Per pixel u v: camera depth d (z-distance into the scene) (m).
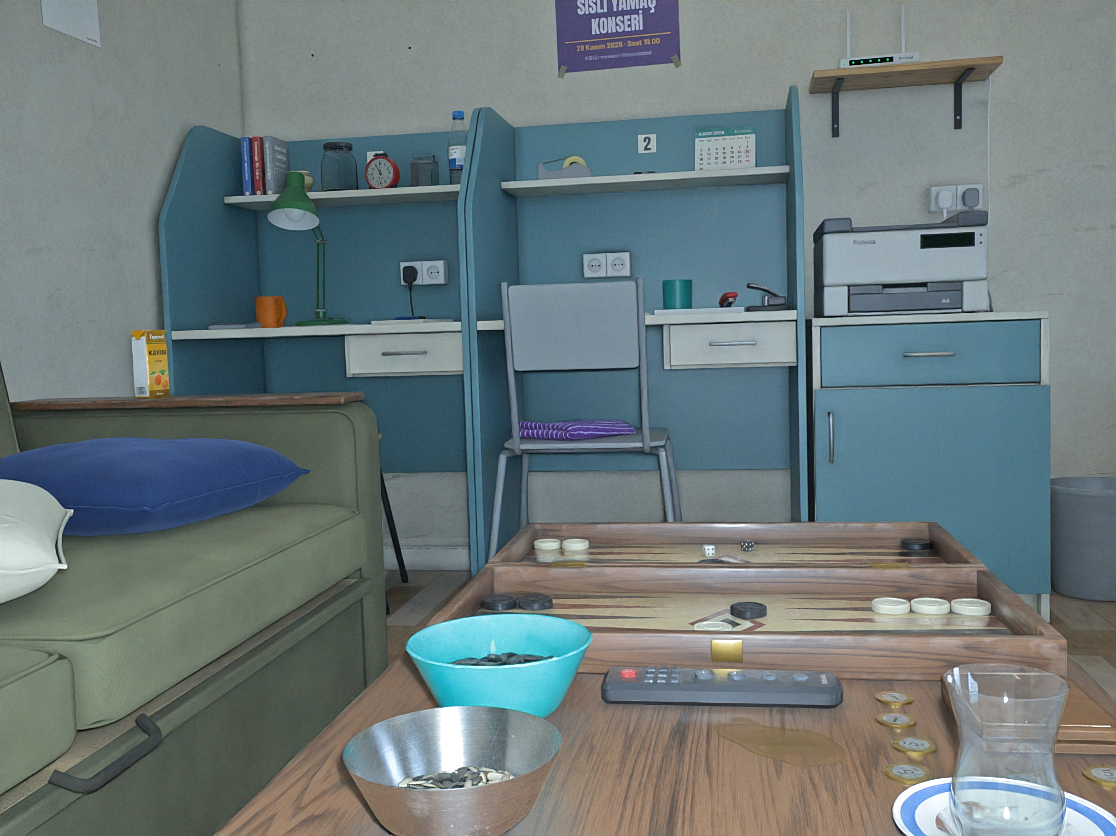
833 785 0.648
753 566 1.085
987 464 2.485
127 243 2.654
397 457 3.250
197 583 1.247
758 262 3.028
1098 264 2.910
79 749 1.073
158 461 1.479
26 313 2.280
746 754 0.698
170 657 1.147
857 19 2.966
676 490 2.827
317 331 2.703
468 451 2.661
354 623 1.762
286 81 3.253
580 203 3.100
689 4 3.038
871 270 2.554
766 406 3.054
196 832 1.256
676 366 2.598
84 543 1.397
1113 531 2.661
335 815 0.628
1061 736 0.683
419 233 3.187
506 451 2.522
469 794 0.542
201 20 3.044
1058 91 2.895
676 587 1.093
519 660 0.767
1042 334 2.464
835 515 2.552
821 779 0.657
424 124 3.192
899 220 2.987
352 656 1.751
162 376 1.897
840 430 2.535
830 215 3.016
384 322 2.765
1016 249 2.942
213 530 1.460
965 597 1.045
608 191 3.060
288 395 1.819
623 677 0.809
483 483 2.672
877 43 2.962
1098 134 2.887
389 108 3.206
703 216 3.044
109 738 1.100
